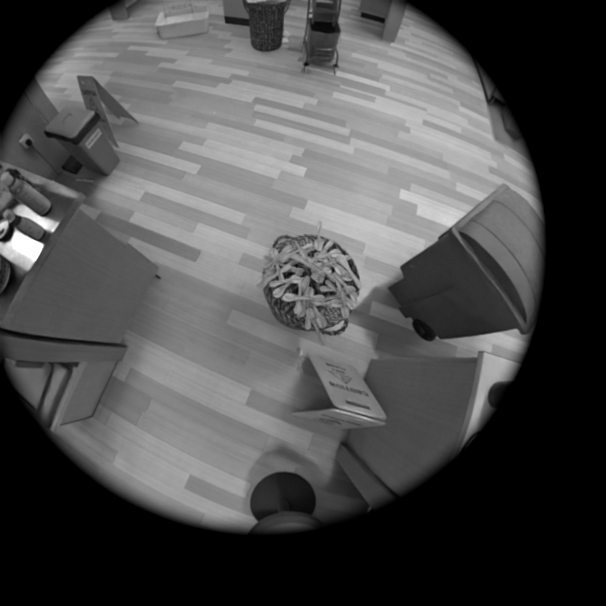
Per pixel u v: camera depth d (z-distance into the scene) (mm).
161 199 1889
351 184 1916
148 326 1533
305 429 1306
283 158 2021
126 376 1418
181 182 1946
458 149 2067
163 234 1775
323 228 1775
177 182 1947
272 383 1403
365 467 967
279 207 1846
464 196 1872
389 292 1592
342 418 925
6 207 809
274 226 1787
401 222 1785
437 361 845
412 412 857
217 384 1404
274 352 1468
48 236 780
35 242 772
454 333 1167
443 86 2435
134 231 1788
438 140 2104
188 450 1267
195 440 1288
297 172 1966
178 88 2405
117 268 1189
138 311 1569
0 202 806
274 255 1110
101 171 1926
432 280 1191
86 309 1060
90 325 1116
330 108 2249
